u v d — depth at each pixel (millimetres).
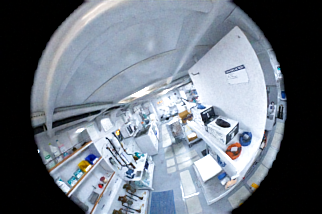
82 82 225
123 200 446
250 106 166
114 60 254
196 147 2058
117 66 311
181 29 188
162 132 4480
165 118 6515
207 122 468
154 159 2345
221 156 216
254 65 76
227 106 367
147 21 122
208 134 442
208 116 514
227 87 314
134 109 3645
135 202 589
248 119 188
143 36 192
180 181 1101
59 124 218
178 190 855
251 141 130
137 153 1862
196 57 516
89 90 335
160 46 296
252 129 154
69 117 380
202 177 510
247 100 182
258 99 107
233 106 306
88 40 65
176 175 1341
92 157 710
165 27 169
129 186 855
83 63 143
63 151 229
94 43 106
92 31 52
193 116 713
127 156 1715
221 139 299
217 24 115
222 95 389
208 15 64
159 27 164
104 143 1228
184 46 316
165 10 83
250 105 165
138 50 270
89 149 787
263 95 73
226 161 170
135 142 2576
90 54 135
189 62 689
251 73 110
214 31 178
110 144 1389
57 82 63
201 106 567
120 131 1910
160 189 1015
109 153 1204
